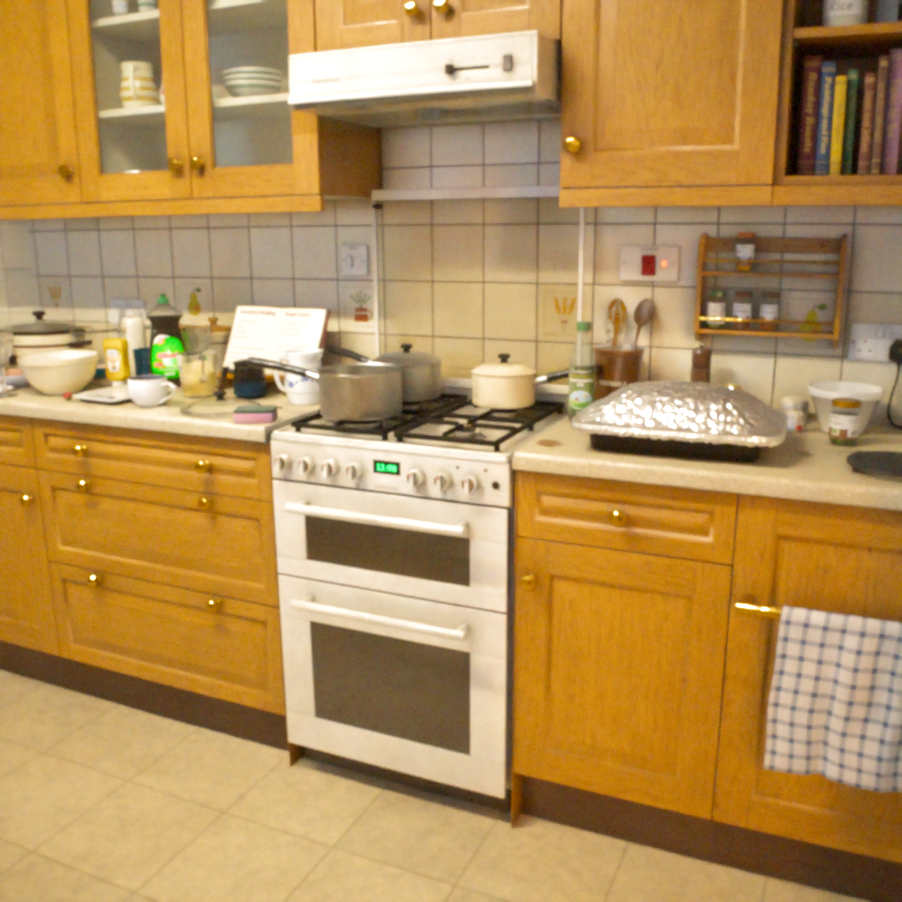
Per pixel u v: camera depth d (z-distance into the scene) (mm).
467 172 2364
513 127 2287
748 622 1738
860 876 1818
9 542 2586
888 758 1613
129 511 2357
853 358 2072
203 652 2358
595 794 2033
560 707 1956
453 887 1888
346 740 2200
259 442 2127
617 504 1803
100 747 2408
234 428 2123
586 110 1897
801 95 1989
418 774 2132
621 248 2234
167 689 2532
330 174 2238
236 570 2250
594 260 2283
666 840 1985
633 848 2004
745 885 1880
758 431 1709
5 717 2554
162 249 2832
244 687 2333
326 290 2619
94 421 2307
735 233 2125
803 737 1676
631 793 1927
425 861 1969
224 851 2000
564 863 1959
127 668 2494
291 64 2016
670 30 1794
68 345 2805
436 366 2301
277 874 1927
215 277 2776
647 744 1886
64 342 2804
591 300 2305
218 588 2284
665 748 1874
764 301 2133
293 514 2111
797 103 1956
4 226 3096
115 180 2454
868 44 1772
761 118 1761
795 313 2110
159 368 2595
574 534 1848
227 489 2199
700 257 2111
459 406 2288
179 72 2292
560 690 1947
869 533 1609
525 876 1920
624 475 1755
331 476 2047
